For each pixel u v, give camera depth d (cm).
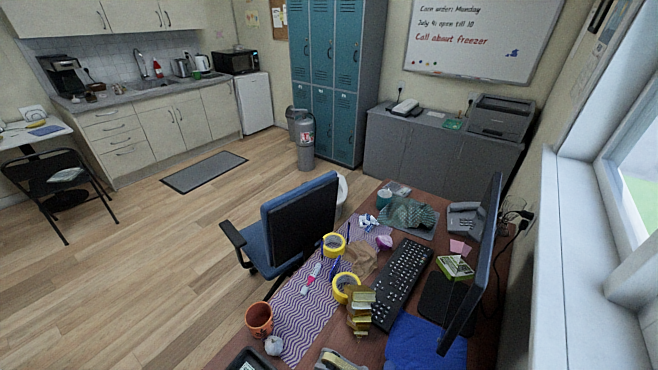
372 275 103.3
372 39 240.7
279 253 121.4
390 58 264.1
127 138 260.7
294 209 112.1
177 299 171.1
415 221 125.5
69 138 267.8
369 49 242.3
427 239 119.2
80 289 176.6
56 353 144.0
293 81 296.7
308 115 307.1
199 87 302.7
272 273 136.7
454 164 229.4
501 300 94.9
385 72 273.8
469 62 224.7
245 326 86.5
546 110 185.1
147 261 196.3
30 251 203.4
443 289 97.1
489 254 58.1
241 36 375.8
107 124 243.6
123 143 259.3
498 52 209.9
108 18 239.2
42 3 205.3
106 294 173.7
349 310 84.9
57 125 226.9
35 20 205.2
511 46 203.4
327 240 115.4
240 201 257.8
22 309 164.6
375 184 284.5
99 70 268.3
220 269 190.9
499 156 204.8
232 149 351.5
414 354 79.8
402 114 240.4
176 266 192.8
